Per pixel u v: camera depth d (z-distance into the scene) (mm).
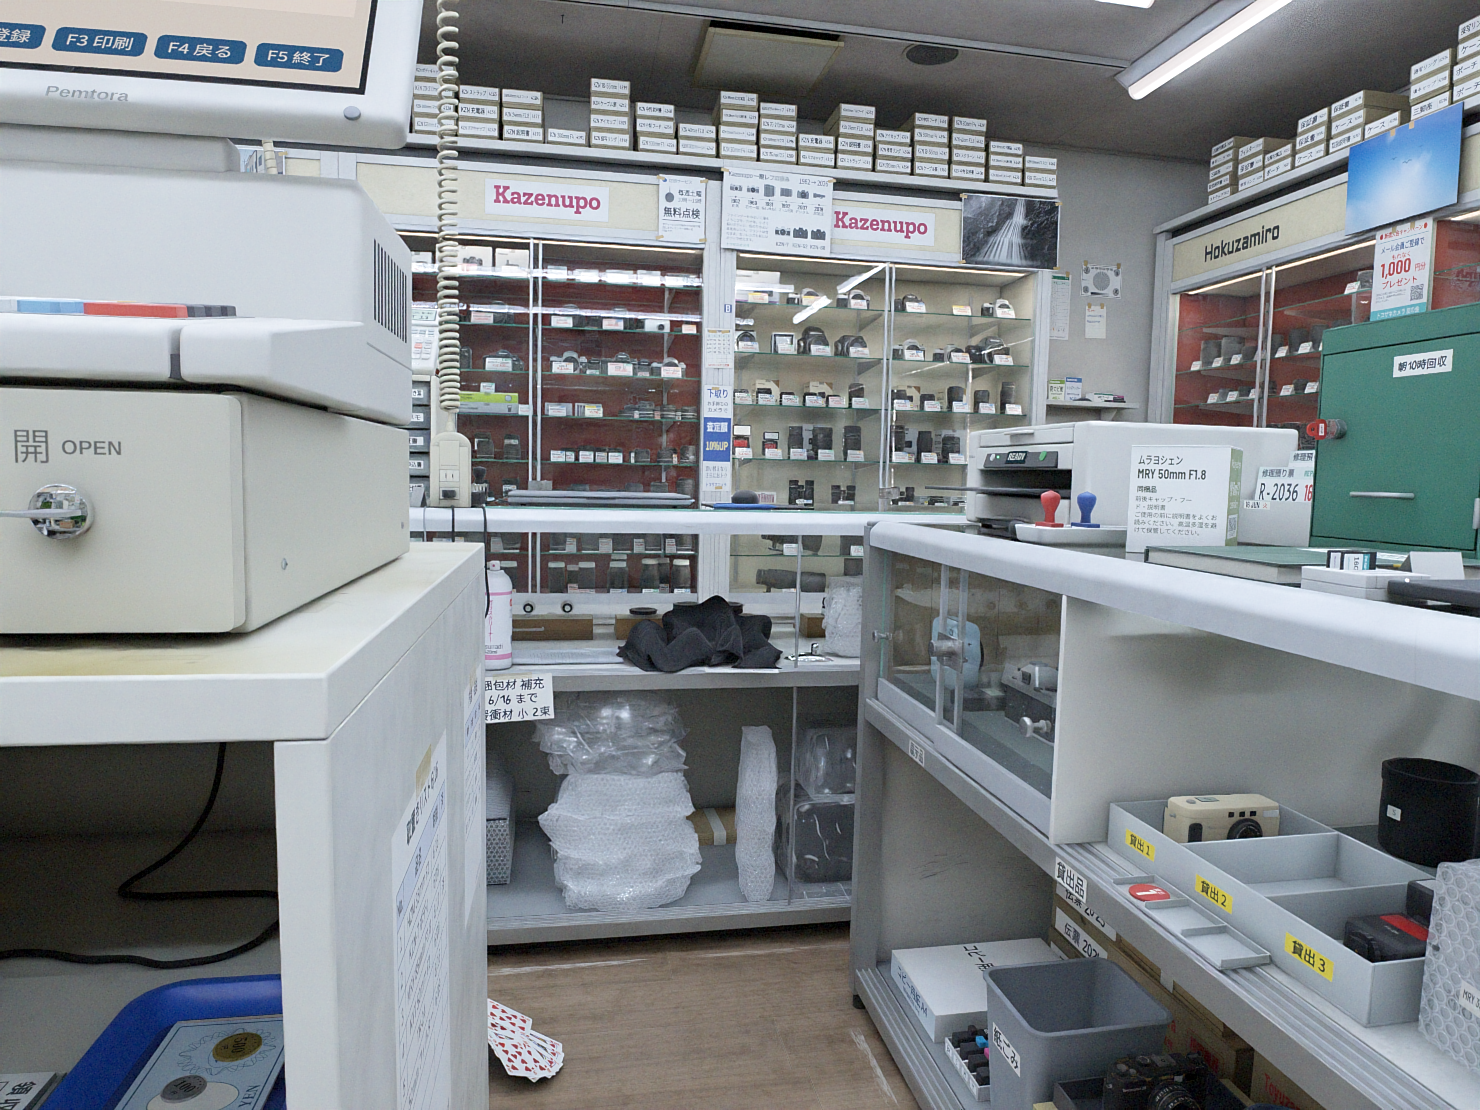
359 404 550
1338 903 793
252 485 404
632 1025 1655
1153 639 1010
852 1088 1496
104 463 370
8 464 364
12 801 892
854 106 3491
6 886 788
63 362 371
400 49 589
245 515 399
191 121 553
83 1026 561
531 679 1796
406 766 515
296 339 423
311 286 588
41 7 550
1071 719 1000
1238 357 3754
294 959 354
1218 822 942
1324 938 709
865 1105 1455
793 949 1939
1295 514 1200
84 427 368
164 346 378
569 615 2185
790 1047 1602
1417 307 2853
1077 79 3453
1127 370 4318
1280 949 754
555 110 3741
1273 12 2899
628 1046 1593
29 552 368
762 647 2042
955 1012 1489
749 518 1855
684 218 3421
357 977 395
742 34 3066
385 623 464
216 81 552
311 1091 360
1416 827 951
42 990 597
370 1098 419
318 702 348
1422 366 957
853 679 1923
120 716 335
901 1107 1451
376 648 437
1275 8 2718
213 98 548
